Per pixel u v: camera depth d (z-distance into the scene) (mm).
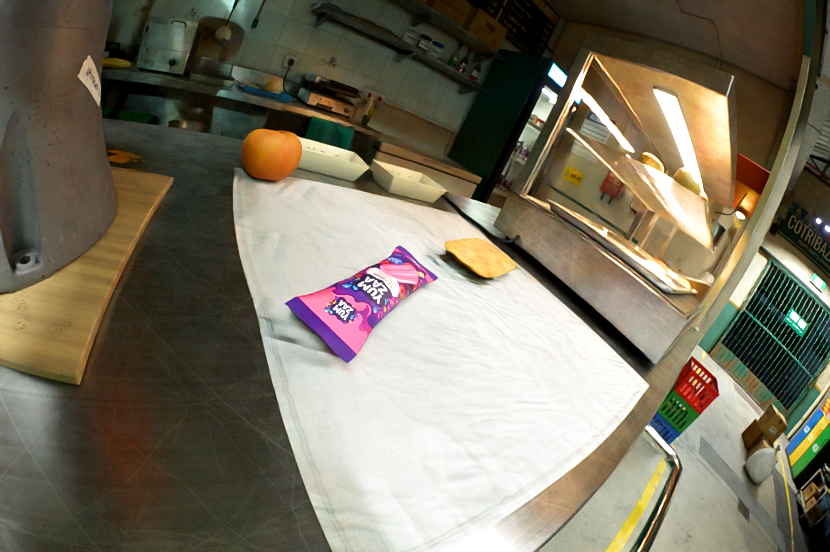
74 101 126
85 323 132
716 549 967
